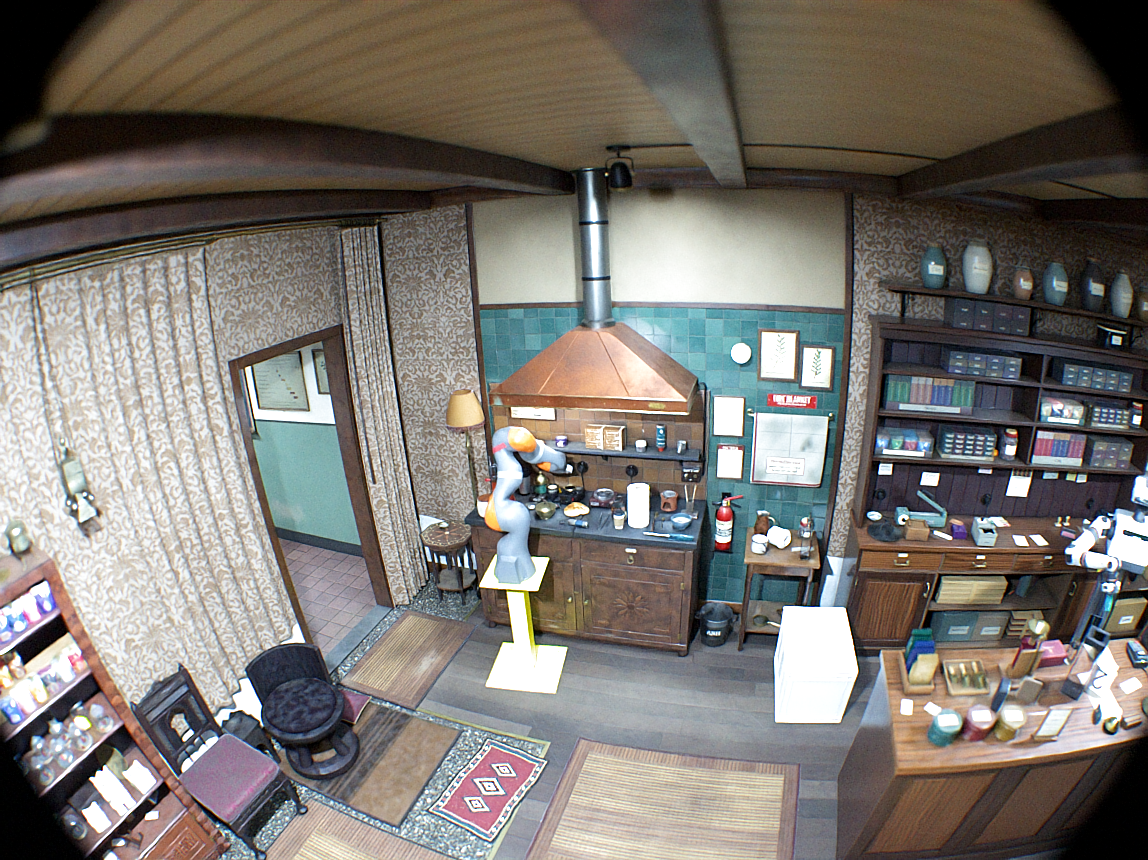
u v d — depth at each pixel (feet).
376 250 11.492
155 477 6.837
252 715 8.113
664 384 9.764
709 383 11.066
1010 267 8.271
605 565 11.136
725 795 7.869
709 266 10.298
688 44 1.933
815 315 9.962
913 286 8.688
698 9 1.539
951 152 5.217
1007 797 4.740
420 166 5.502
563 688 10.766
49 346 4.911
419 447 13.753
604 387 10.071
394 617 13.155
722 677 10.693
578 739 9.414
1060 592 8.703
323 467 15.092
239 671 8.456
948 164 5.632
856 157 6.858
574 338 10.343
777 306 10.124
